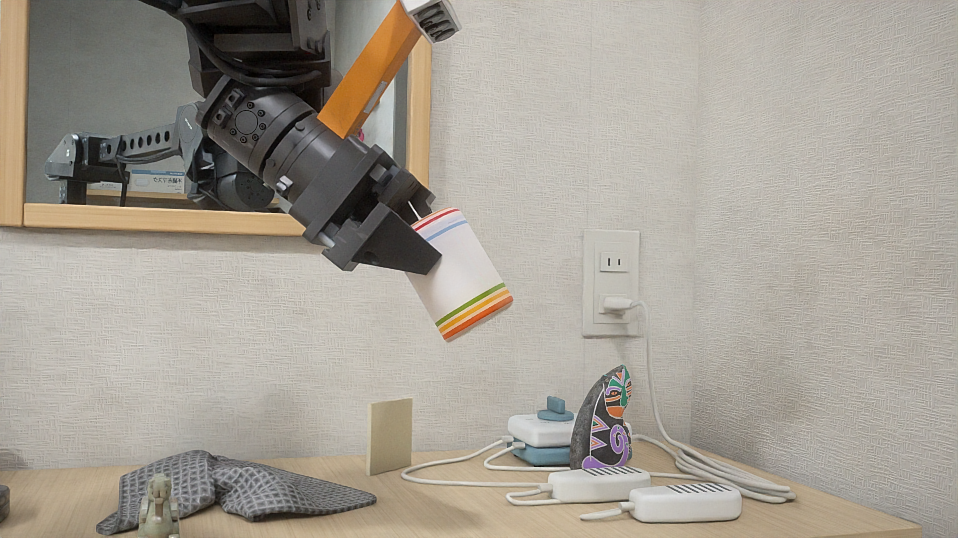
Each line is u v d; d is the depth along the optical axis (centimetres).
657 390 102.3
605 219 100.0
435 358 93.6
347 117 55.6
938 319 70.3
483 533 63.3
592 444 78.7
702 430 101.4
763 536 64.1
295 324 88.8
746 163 94.6
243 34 56.1
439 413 93.8
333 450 90.1
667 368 102.7
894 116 75.1
